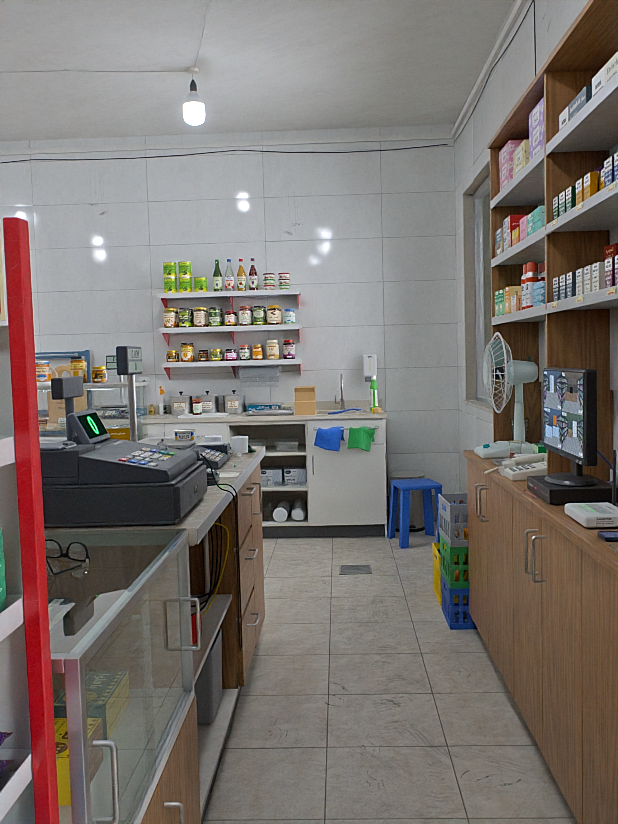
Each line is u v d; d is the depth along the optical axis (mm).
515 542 2593
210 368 6013
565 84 2519
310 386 5755
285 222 5916
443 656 3321
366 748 2559
